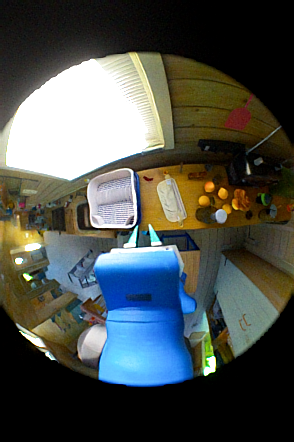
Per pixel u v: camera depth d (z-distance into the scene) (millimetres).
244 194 367
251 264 615
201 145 374
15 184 332
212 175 466
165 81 80
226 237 1164
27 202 871
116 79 65
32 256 2885
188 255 686
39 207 1098
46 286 2630
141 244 1602
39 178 466
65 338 1082
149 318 50
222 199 459
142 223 623
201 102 136
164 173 550
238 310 398
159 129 313
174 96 139
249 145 239
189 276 687
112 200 630
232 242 1127
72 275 1238
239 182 355
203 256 1296
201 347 926
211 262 1252
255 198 366
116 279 56
